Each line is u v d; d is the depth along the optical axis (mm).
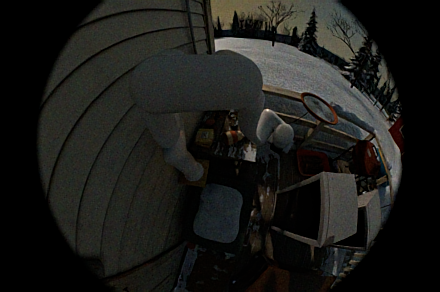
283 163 1379
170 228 571
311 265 423
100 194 160
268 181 1265
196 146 727
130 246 212
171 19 236
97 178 160
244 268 636
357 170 595
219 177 788
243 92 130
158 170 449
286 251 694
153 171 418
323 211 339
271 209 1058
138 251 246
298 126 1314
